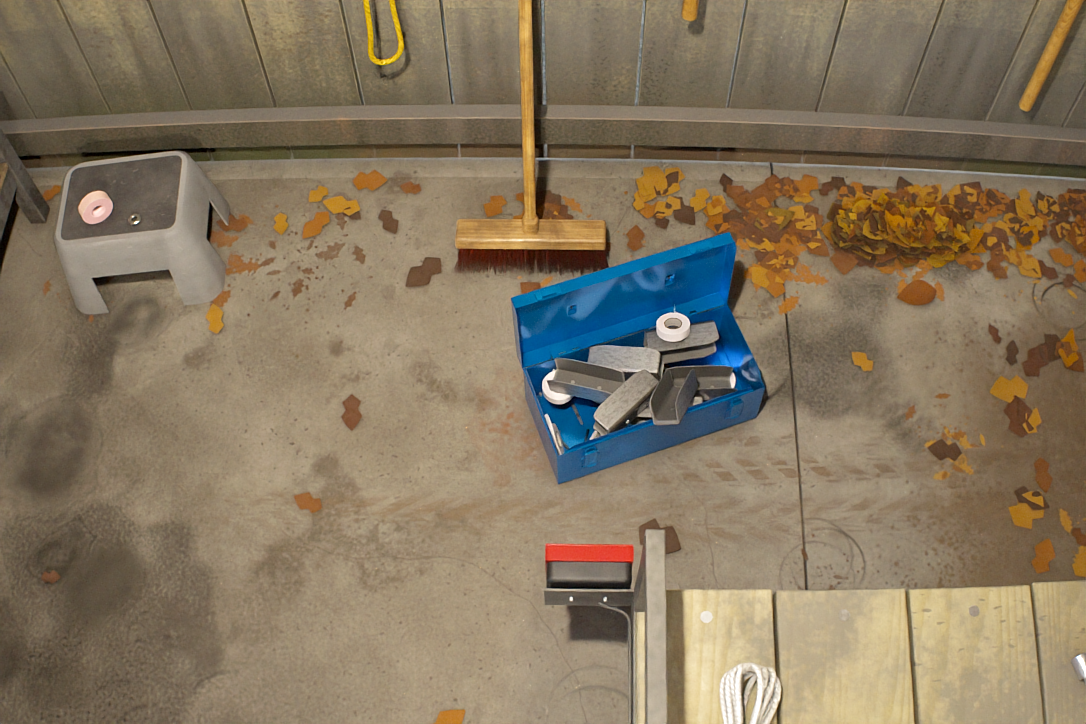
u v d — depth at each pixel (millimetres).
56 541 2153
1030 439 2229
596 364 2148
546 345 2194
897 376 2299
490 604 2097
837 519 2162
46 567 2128
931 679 1538
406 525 2169
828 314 2367
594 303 2127
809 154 2487
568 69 2262
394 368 2321
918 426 2247
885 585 2099
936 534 2142
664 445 2211
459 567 2130
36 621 2077
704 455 2227
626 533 2157
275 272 2429
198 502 2192
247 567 2131
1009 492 2178
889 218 2438
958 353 2322
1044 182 2525
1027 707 1512
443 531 2163
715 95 2320
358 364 2326
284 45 2198
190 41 2180
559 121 2354
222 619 2084
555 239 2319
